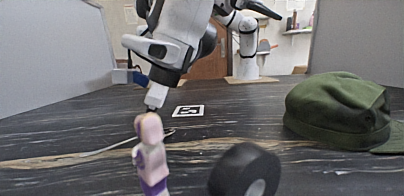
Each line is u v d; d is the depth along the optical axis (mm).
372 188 184
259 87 782
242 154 135
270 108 473
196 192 193
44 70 675
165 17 253
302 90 319
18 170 254
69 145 324
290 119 340
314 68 1109
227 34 1778
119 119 456
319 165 226
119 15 1746
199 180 211
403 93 543
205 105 540
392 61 641
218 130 351
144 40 208
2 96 533
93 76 963
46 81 681
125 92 859
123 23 1769
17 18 587
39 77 654
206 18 267
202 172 226
